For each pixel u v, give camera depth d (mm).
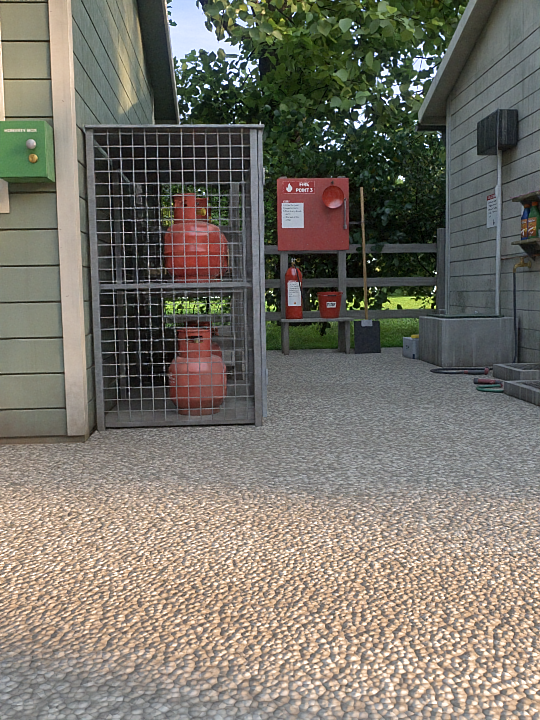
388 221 7303
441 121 6921
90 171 2829
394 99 8477
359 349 6322
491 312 5680
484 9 5485
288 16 9366
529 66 4868
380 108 8326
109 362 3372
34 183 2607
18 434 2696
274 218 7849
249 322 3619
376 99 8366
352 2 7907
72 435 2702
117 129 2835
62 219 2620
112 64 3681
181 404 3095
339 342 6502
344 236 6391
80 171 2774
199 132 2914
